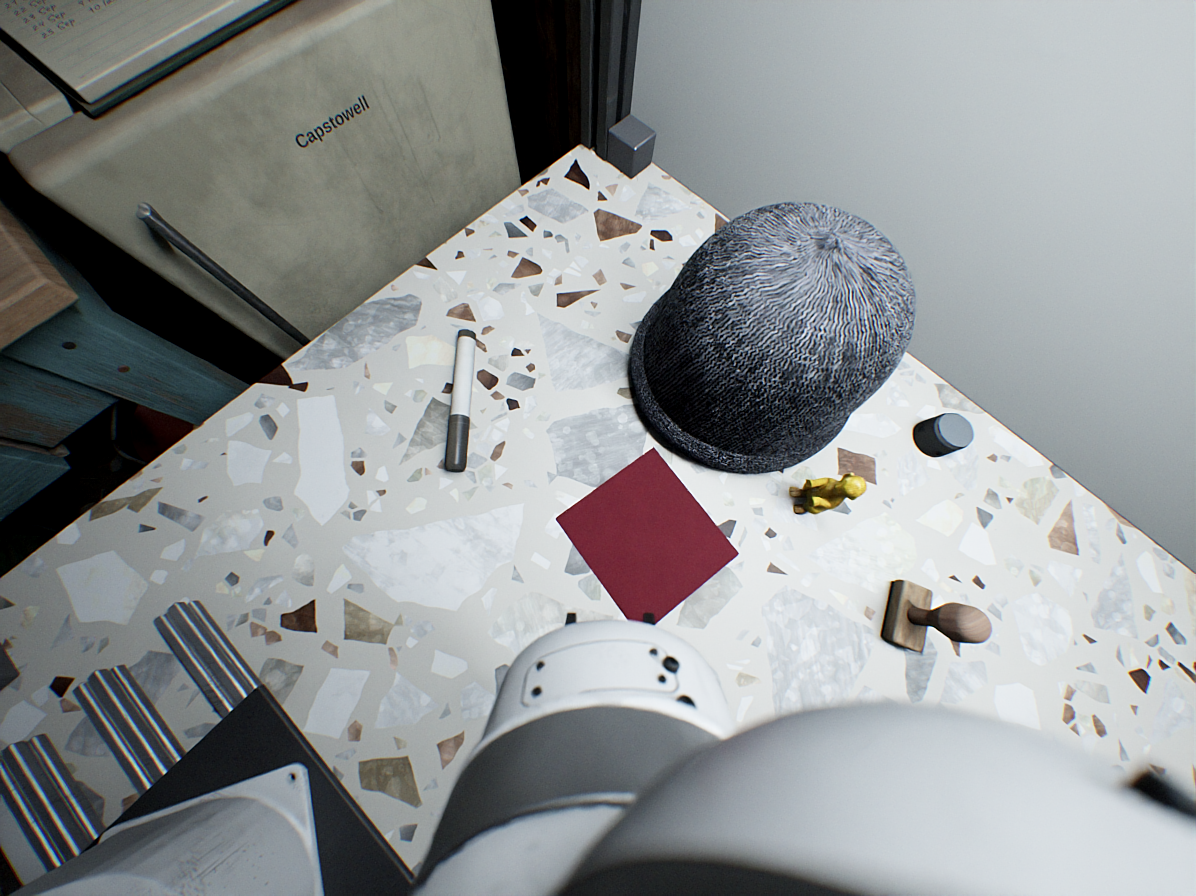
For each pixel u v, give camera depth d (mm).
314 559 321
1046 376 326
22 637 296
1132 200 229
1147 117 206
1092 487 362
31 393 319
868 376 247
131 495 328
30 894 182
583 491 346
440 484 342
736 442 313
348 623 310
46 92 304
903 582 321
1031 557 347
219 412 351
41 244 384
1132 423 306
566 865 53
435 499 339
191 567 315
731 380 258
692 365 275
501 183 617
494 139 555
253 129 361
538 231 420
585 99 407
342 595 315
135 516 324
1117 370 290
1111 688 320
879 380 256
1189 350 255
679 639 132
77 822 260
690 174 429
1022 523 356
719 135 377
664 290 406
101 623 301
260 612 309
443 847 65
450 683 301
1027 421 363
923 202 302
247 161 373
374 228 514
